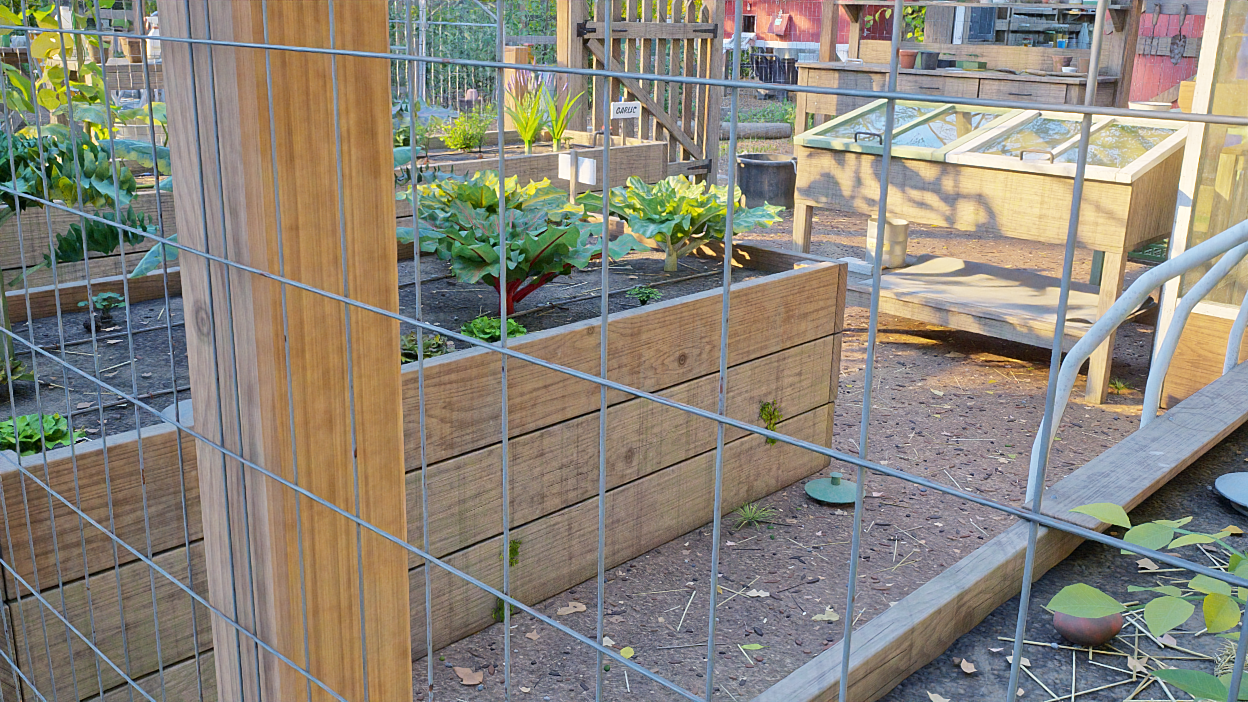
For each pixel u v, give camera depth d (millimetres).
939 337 4316
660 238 2936
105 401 1936
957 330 4419
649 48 6503
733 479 2729
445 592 2116
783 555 2548
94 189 1933
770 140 10934
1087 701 1152
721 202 2959
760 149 10106
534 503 2241
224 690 665
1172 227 3757
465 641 2170
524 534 2238
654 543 2553
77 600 1601
